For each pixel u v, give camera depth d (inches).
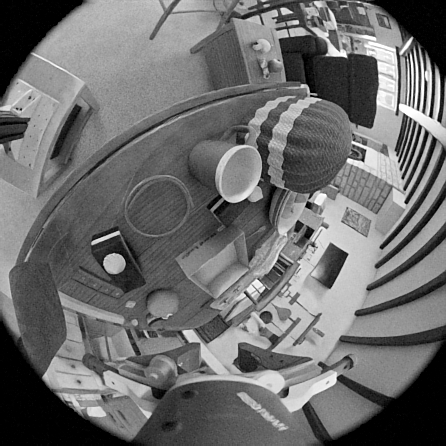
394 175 64.48
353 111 25.23
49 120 4.42
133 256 9.01
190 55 21.91
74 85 4.75
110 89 16.21
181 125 7.38
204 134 8.67
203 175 7.66
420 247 21.62
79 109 11.15
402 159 59.09
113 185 6.28
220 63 20.40
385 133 87.93
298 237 80.55
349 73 17.83
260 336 59.15
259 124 8.89
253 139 7.31
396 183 59.13
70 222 4.89
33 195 5.64
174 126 7.14
